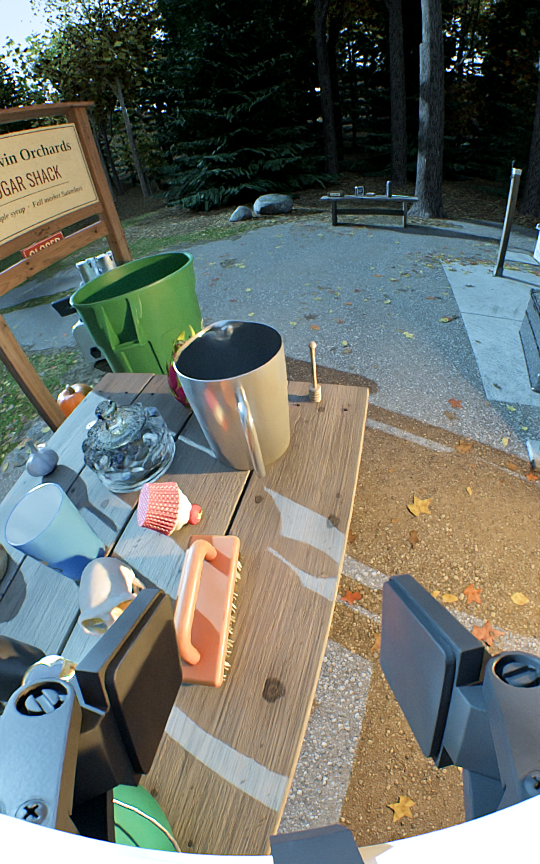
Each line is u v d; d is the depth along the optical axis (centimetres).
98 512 45.4
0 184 97.7
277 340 41.5
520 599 95.5
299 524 40.6
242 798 21.5
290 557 37.9
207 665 27.0
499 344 197.3
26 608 35.7
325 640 31.2
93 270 227.7
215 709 27.4
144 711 5.6
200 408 38.9
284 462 47.5
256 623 33.1
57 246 140.5
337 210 448.1
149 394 63.4
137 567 38.9
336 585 34.9
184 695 28.5
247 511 42.8
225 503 44.0
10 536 31.5
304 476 45.4
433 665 5.3
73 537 33.8
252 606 34.4
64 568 34.3
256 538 40.0
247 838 18.9
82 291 141.8
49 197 124.3
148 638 6.6
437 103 340.2
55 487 35.5
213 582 32.6
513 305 235.6
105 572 30.6
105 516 44.8
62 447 56.5
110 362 149.2
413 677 6.2
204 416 39.9
